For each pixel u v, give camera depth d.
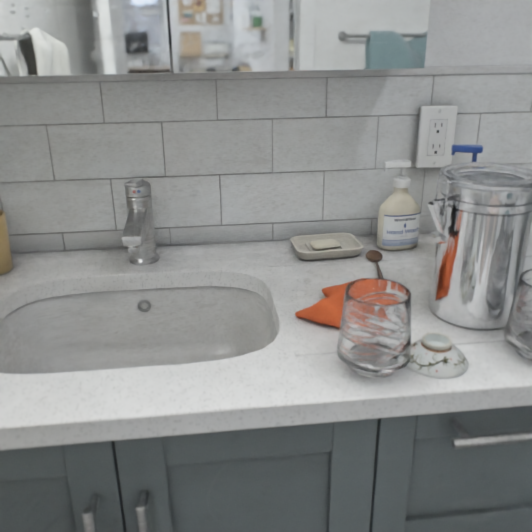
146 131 1.005
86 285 0.957
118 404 0.625
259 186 1.067
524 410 0.691
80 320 0.976
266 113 1.018
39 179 1.015
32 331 0.941
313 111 1.027
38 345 0.950
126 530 0.687
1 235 0.944
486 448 0.716
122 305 0.981
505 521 0.758
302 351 0.724
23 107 0.967
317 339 0.752
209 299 0.993
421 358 0.680
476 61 1.036
